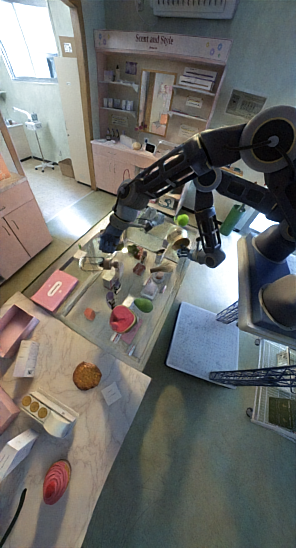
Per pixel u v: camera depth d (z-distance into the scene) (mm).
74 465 341
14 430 363
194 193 2485
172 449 951
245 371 822
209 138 255
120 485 809
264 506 822
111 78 1684
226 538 749
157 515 757
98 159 2330
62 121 2528
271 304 410
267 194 458
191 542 728
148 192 386
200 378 1158
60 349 517
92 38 1391
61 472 306
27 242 1554
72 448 362
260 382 708
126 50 1371
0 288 1508
